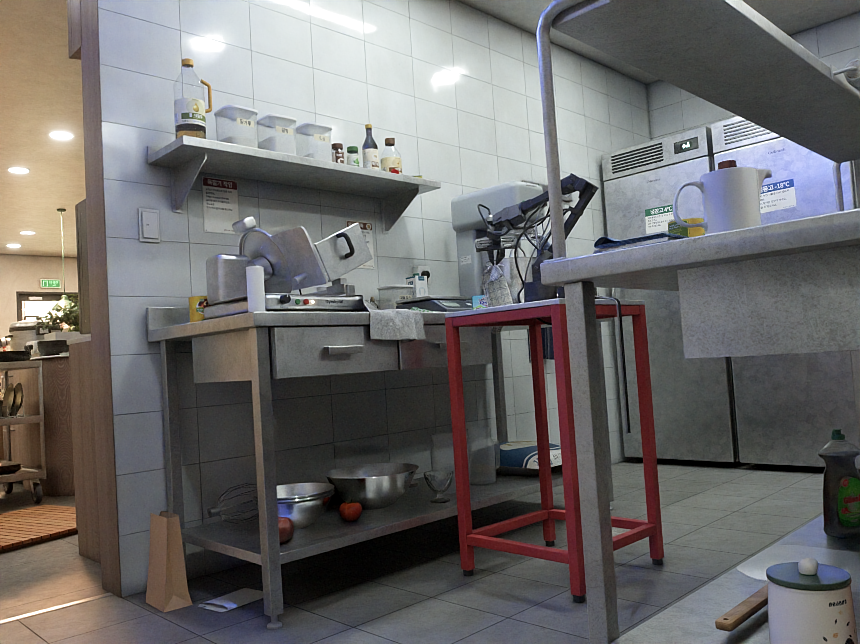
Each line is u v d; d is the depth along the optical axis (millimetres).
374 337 2273
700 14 1327
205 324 2179
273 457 2036
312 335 2129
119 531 2380
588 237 4497
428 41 3622
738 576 1572
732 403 4072
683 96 4998
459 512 2386
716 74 1631
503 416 3652
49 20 4068
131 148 2514
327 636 1916
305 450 2917
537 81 4252
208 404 2640
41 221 9083
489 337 2683
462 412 2401
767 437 3873
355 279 3170
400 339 2334
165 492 2500
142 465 2452
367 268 3220
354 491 2499
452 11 3769
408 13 3538
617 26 1357
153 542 2299
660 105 5121
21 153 6372
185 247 2626
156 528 2288
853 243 1005
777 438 3836
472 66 3846
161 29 2626
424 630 1916
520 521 2558
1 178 7091
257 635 1954
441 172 3610
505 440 3648
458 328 2420
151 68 2588
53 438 4619
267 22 2954
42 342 4857
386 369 2319
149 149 2547
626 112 4960
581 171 4503
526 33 4215
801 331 1074
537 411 2700
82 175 7187
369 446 3149
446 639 1845
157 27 2616
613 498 3229
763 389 3886
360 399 3135
